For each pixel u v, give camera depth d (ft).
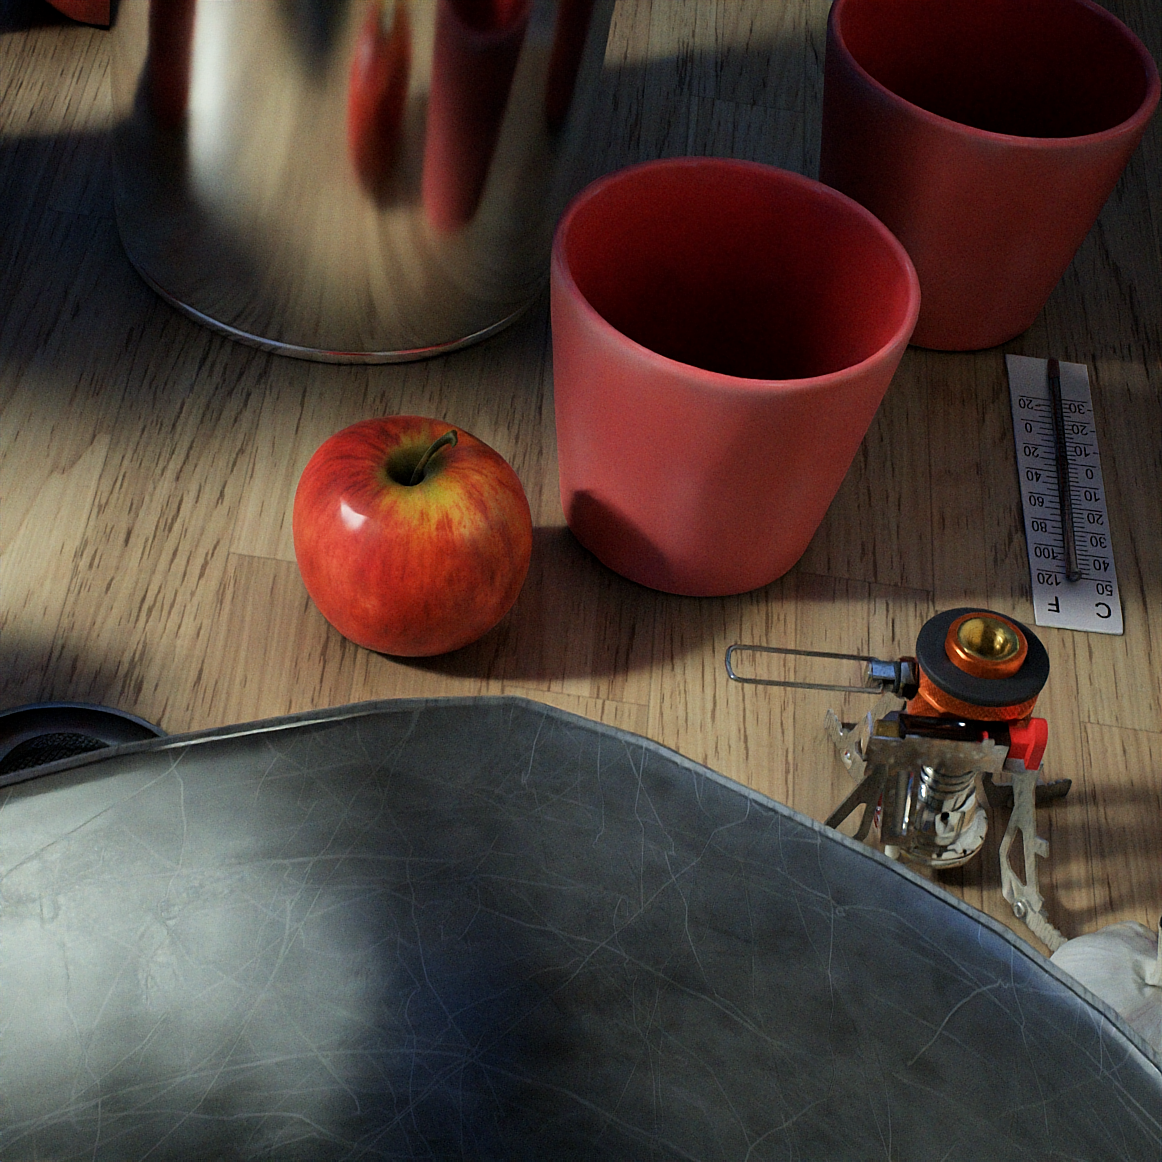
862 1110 1.856
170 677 2.742
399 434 2.742
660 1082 1.924
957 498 3.091
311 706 2.741
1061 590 3.001
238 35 2.839
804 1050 1.862
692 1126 1.933
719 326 3.019
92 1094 1.893
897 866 1.773
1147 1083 1.693
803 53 3.679
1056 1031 1.735
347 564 2.690
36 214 3.223
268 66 2.849
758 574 2.909
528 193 3.043
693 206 2.940
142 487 2.927
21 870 1.759
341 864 1.859
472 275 3.069
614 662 2.840
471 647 2.827
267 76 2.857
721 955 1.857
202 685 2.741
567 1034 1.934
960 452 3.147
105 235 3.213
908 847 2.658
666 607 2.906
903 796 2.582
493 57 2.867
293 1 2.791
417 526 2.673
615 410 2.753
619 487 2.824
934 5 3.284
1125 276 3.426
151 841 1.794
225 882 1.835
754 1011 1.865
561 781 1.833
